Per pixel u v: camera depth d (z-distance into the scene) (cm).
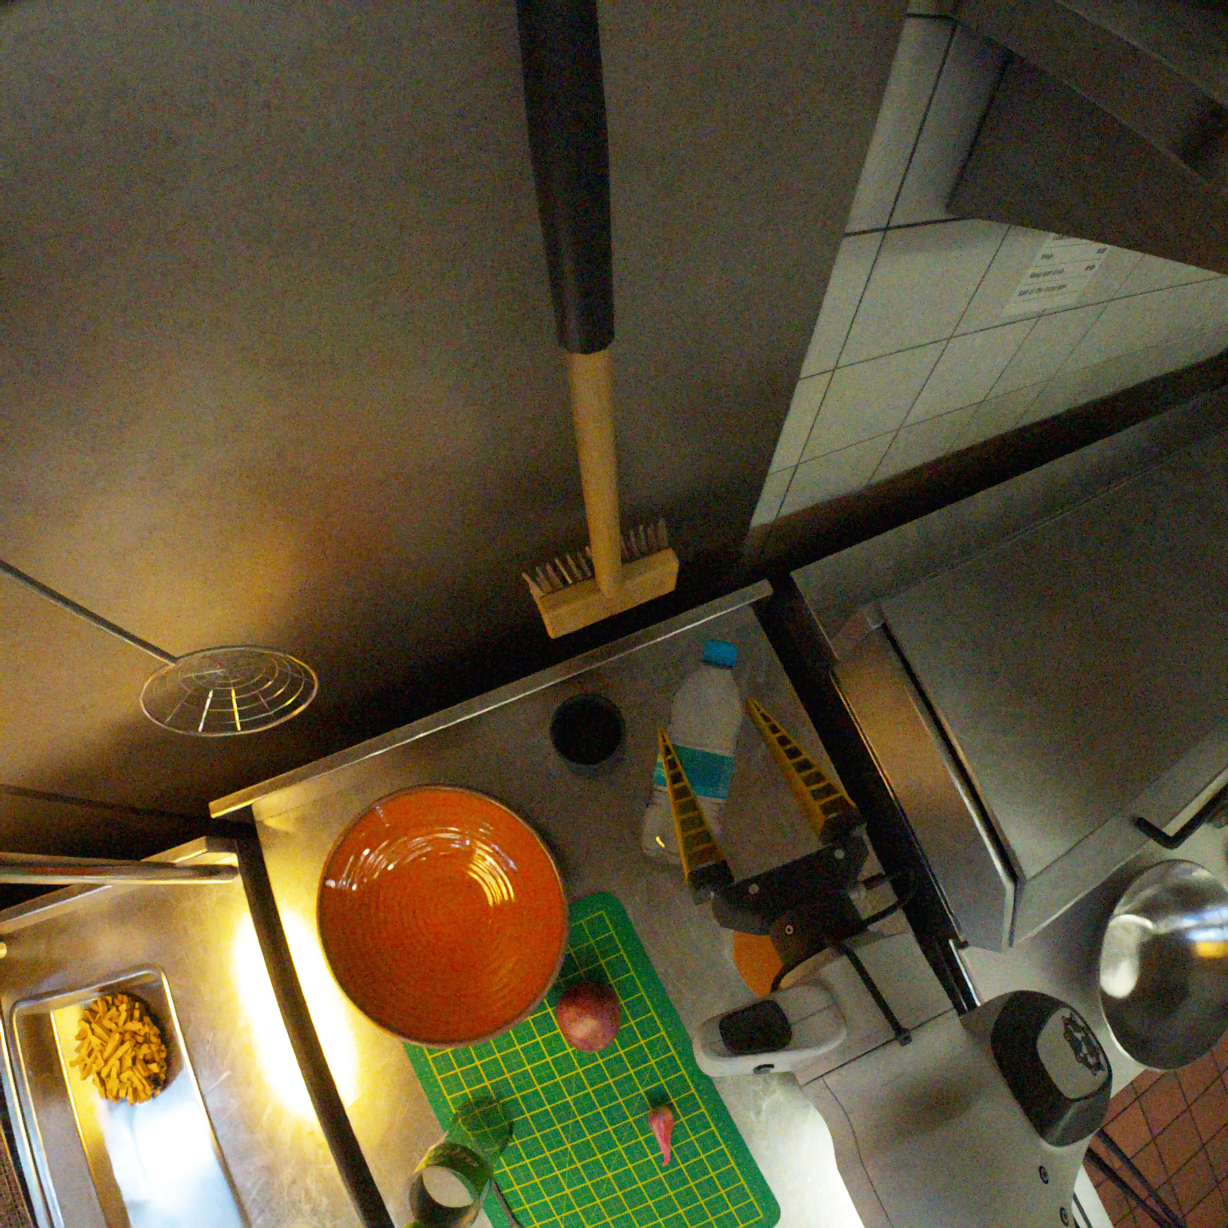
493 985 56.1
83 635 38.8
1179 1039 46.1
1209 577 55.6
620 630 89.6
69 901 55.5
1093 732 49.7
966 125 30.2
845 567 69.3
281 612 49.3
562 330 26.0
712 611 65.9
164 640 44.6
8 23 10.6
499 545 55.4
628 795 67.4
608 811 66.8
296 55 16.4
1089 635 53.4
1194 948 51.8
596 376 28.6
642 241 31.7
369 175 22.2
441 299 30.0
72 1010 59.6
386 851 61.6
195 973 58.0
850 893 31.1
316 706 69.3
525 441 44.0
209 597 42.9
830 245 36.7
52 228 16.9
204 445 30.8
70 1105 53.9
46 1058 54.7
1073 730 49.9
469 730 66.2
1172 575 55.8
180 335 24.4
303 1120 52.0
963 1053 21.7
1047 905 48.4
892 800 63.4
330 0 15.2
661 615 91.1
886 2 21.3
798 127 27.4
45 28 11.3
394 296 28.6
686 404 47.7
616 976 59.5
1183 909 53.7
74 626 37.5
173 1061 58.2
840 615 67.0
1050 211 28.8
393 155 21.9
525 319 33.7
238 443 32.0
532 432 43.4
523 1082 55.1
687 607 92.7
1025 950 57.1
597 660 64.1
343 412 34.0
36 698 42.0
